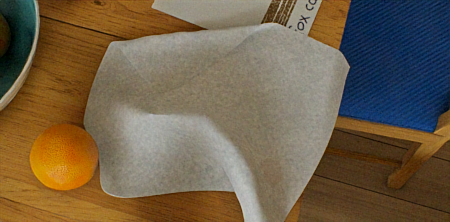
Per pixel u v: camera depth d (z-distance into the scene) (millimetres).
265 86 678
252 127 659
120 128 647
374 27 1047
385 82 1007
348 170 1415
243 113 665
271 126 660
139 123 629
